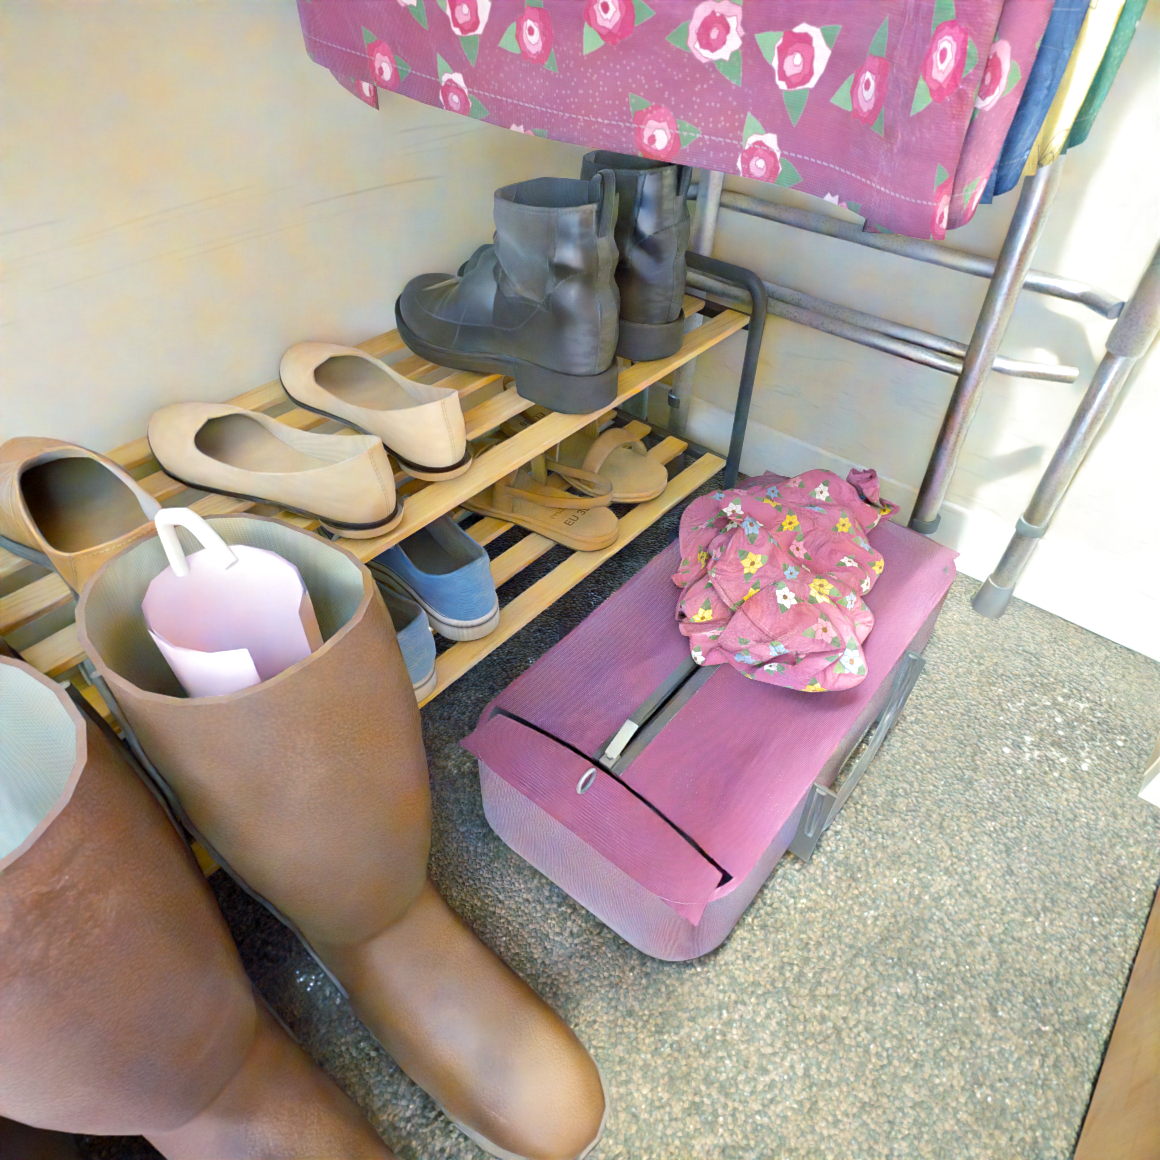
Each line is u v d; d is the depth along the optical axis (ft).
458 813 2.339
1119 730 2.591
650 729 1.940
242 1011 1.340
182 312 2.068
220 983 1.208
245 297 2.183
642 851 1.761
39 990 0.887
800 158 1.248
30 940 0.856
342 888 1.317
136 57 1.736
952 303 2.656
